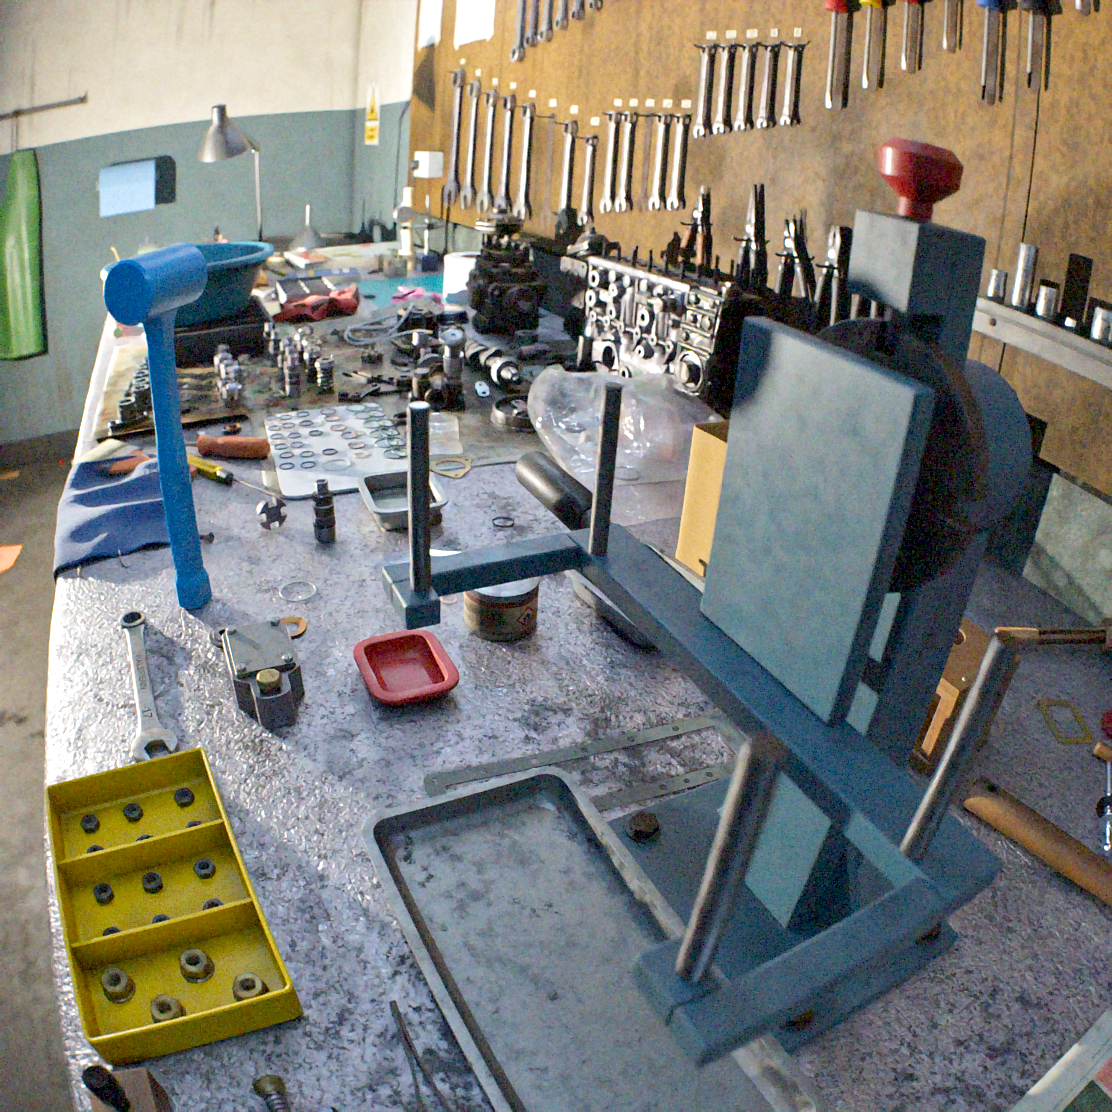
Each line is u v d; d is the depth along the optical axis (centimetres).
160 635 67.3
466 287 174.5
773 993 20.3
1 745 166.9
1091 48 57.2
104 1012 34.9
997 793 52.3
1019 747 60.3
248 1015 35.6
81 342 302.8
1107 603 76.1
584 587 73.9
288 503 91.1
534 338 149.7
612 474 39.6
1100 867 44.8
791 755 29.7
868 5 80.1
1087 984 38.9
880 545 26.8
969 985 40.4
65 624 67.2
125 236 291.0
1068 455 76.4
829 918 43.1
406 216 215.6
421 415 33.5
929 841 24.3
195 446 102.5
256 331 143.4
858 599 28.2
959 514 28.4
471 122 194.4
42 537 258.5
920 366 27.5
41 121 245.3
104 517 82.2
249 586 75.4
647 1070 36.7
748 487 32.8
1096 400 71.5
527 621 70.7
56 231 273.5
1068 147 65.1
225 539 83.0
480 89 189.4
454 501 93.7
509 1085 35.5
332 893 46.0
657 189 132.3
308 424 111.2
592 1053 37.6
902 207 26.1
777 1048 36.0
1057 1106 31.3
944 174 24.1
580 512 46.3
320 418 114.1
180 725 57.5
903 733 37.7
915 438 24.9
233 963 39.9
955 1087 34.2
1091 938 42.2
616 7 130.1
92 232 282.4
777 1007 19.8
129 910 41.6
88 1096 30.3
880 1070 35.9
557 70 154.4
